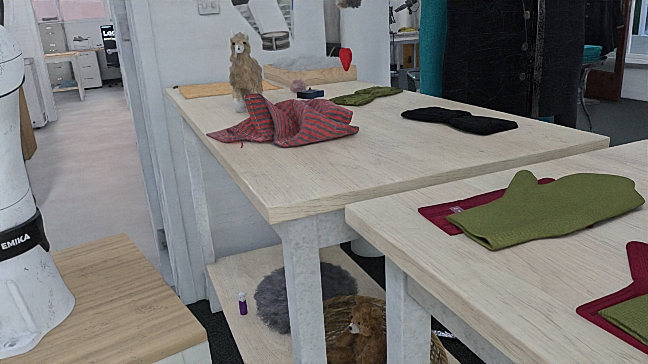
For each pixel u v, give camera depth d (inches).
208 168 76.37
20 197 22.81
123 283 28.09
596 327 13.62
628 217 20.28
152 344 22.58
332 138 35.56
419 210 21.91
